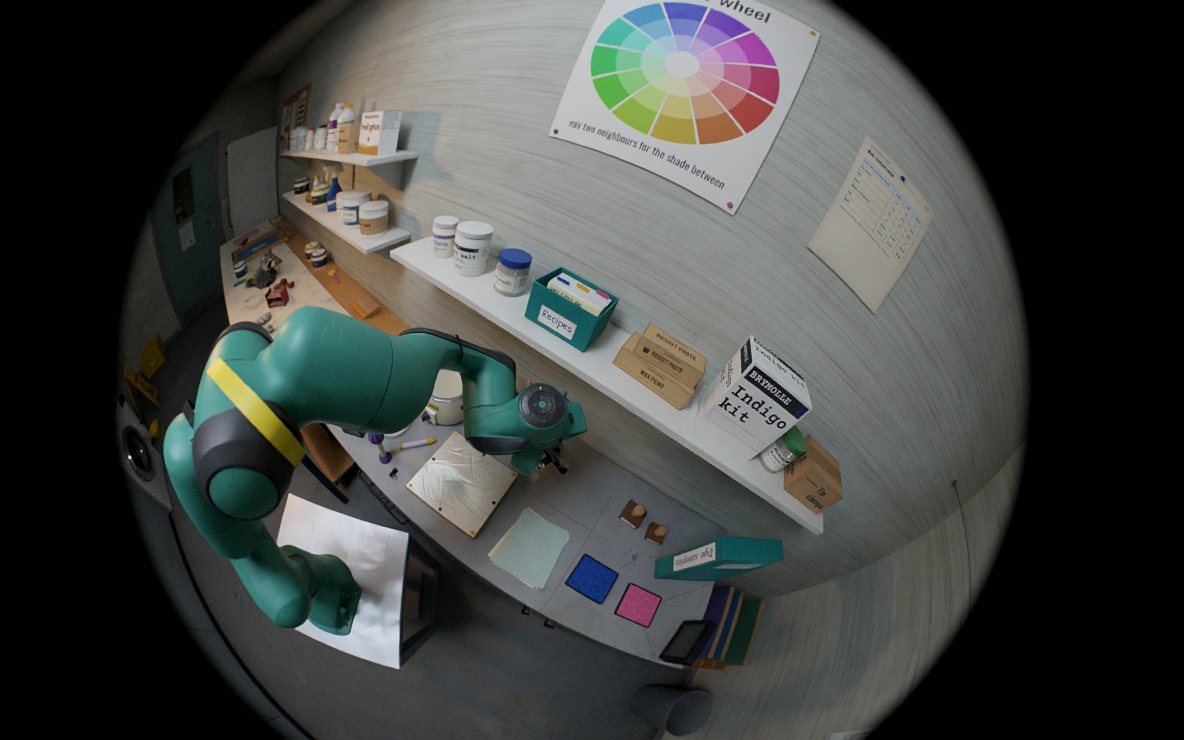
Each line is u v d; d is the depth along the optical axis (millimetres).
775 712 407
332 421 208
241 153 636
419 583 989
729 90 275
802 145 275
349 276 1232
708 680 932
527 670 998
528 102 445
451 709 698
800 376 476
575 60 343
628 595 686
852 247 324
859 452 507
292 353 155
